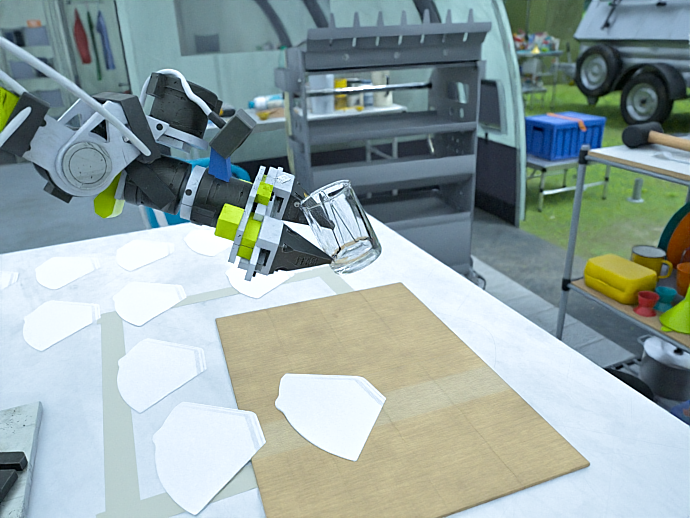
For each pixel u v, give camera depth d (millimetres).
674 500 451
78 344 728
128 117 471
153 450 535
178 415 579
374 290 832
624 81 5646
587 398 580
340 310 778
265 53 2742
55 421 581
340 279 883
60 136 446
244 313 781
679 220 1392
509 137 2894
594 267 1369
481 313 761
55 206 3807
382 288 837
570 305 2182
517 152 2863
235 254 515
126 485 493
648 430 530
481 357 661
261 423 560
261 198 542
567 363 641
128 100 469
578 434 530
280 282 880
